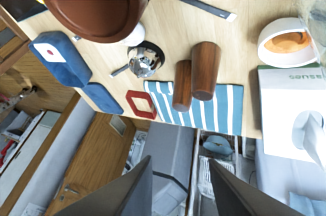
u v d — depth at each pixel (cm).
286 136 31.8
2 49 144.8
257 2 23.0
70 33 42.5
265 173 124.5
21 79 299.7
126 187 6.6
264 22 24.5
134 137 264.6
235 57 30.2
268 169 125.5
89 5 15.0
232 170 151.4
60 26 42.1
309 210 100.0
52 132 186.1
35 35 49.1
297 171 118.9
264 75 27.8
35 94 331.3
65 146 192.1
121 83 50.2
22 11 41.8
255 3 23.2
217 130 47.9
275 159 127.9
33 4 38.5
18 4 40.4
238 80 33.5
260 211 5.0
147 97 47.5
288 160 124.8
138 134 278.1
